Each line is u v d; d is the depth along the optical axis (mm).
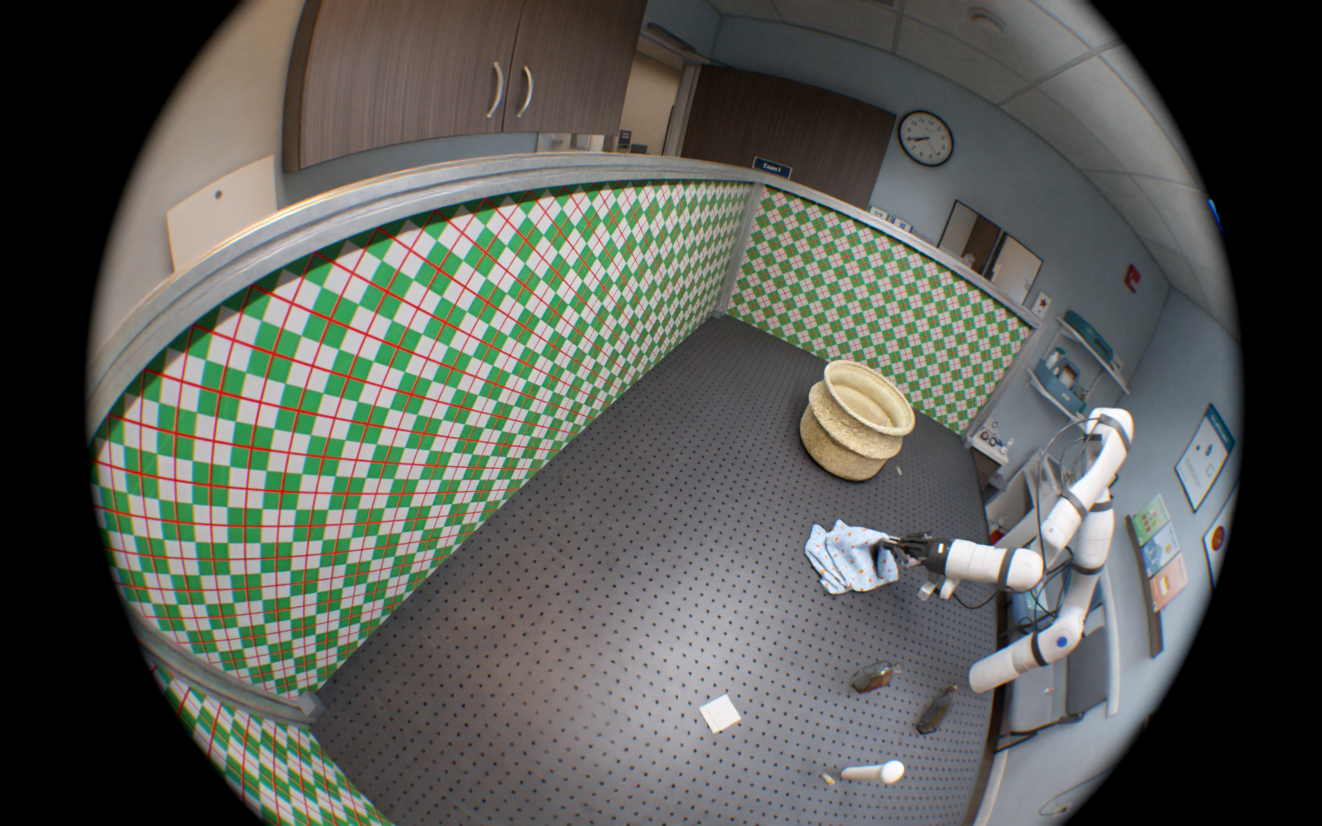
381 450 368
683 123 1744
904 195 1436
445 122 467
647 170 559
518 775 318
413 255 307
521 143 951
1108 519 271
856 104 1213
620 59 711
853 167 1406
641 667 514
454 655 446
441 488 505
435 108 429
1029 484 1466
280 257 150
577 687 472
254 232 118
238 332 150
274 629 209
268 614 203
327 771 143
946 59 755
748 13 1164
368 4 161
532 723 397
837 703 480
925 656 552
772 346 1442
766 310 1482
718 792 345
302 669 248
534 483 758
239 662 126
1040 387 1248
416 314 347
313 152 277
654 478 839
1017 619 989
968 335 1080
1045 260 1107
